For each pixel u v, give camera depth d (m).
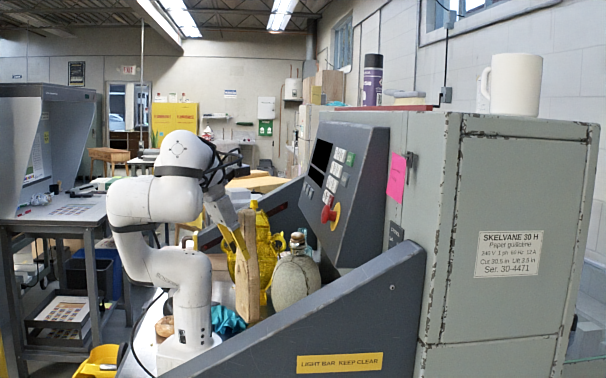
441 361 0.678
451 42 3.037
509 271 0.666
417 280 0.676
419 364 0.684
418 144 0.714
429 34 3.414
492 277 0.664
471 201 0.639
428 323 0.664
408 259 0.668
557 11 1.910
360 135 0.915
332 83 6.285
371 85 1.545
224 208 1.070
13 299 2.271
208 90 9.615
